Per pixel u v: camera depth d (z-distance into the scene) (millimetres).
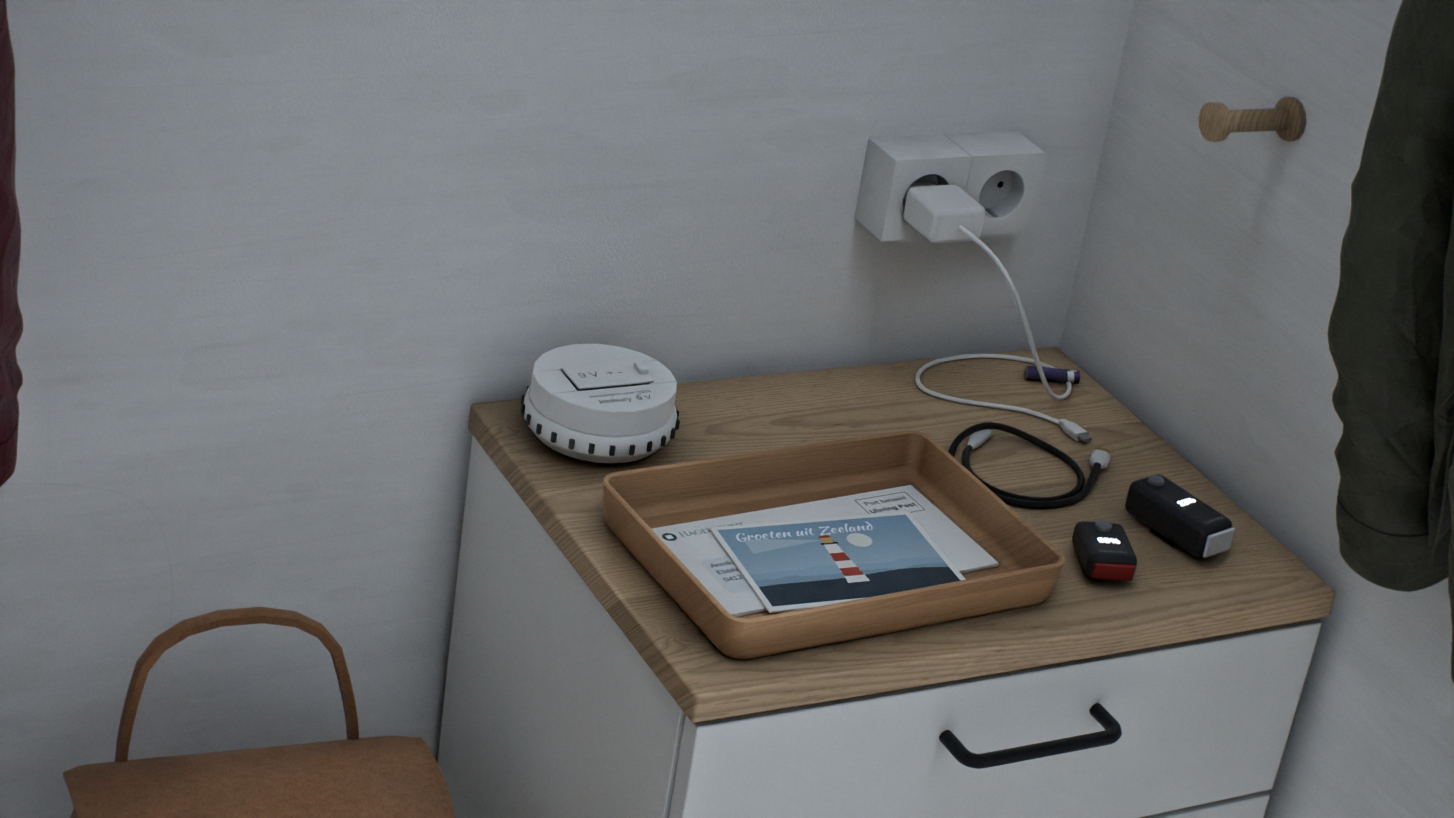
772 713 1687
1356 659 1881
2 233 1544
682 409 1969
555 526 1812
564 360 1900
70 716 1925
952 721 1761
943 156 1985
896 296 2082
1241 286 1962
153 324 1803
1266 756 1931
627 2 1848
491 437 1899
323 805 1815
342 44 1765
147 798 1784
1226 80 1952
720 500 1847
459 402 1947
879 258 2056
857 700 1714
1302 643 1887
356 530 1961
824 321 2062
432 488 1973
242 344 1842
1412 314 1624
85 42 1680
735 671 1672
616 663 1756
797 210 2000
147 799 1783
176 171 1755
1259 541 1919
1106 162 2099
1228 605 1831
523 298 1929
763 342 2046
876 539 1824
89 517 1852
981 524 1859
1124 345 2102
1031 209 2045
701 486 1837
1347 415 1680
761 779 1708
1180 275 2028
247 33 1730
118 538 1871
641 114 1898
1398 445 1676
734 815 1713
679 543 1786
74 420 1810
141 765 1821
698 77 1904
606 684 1774
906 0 1951
